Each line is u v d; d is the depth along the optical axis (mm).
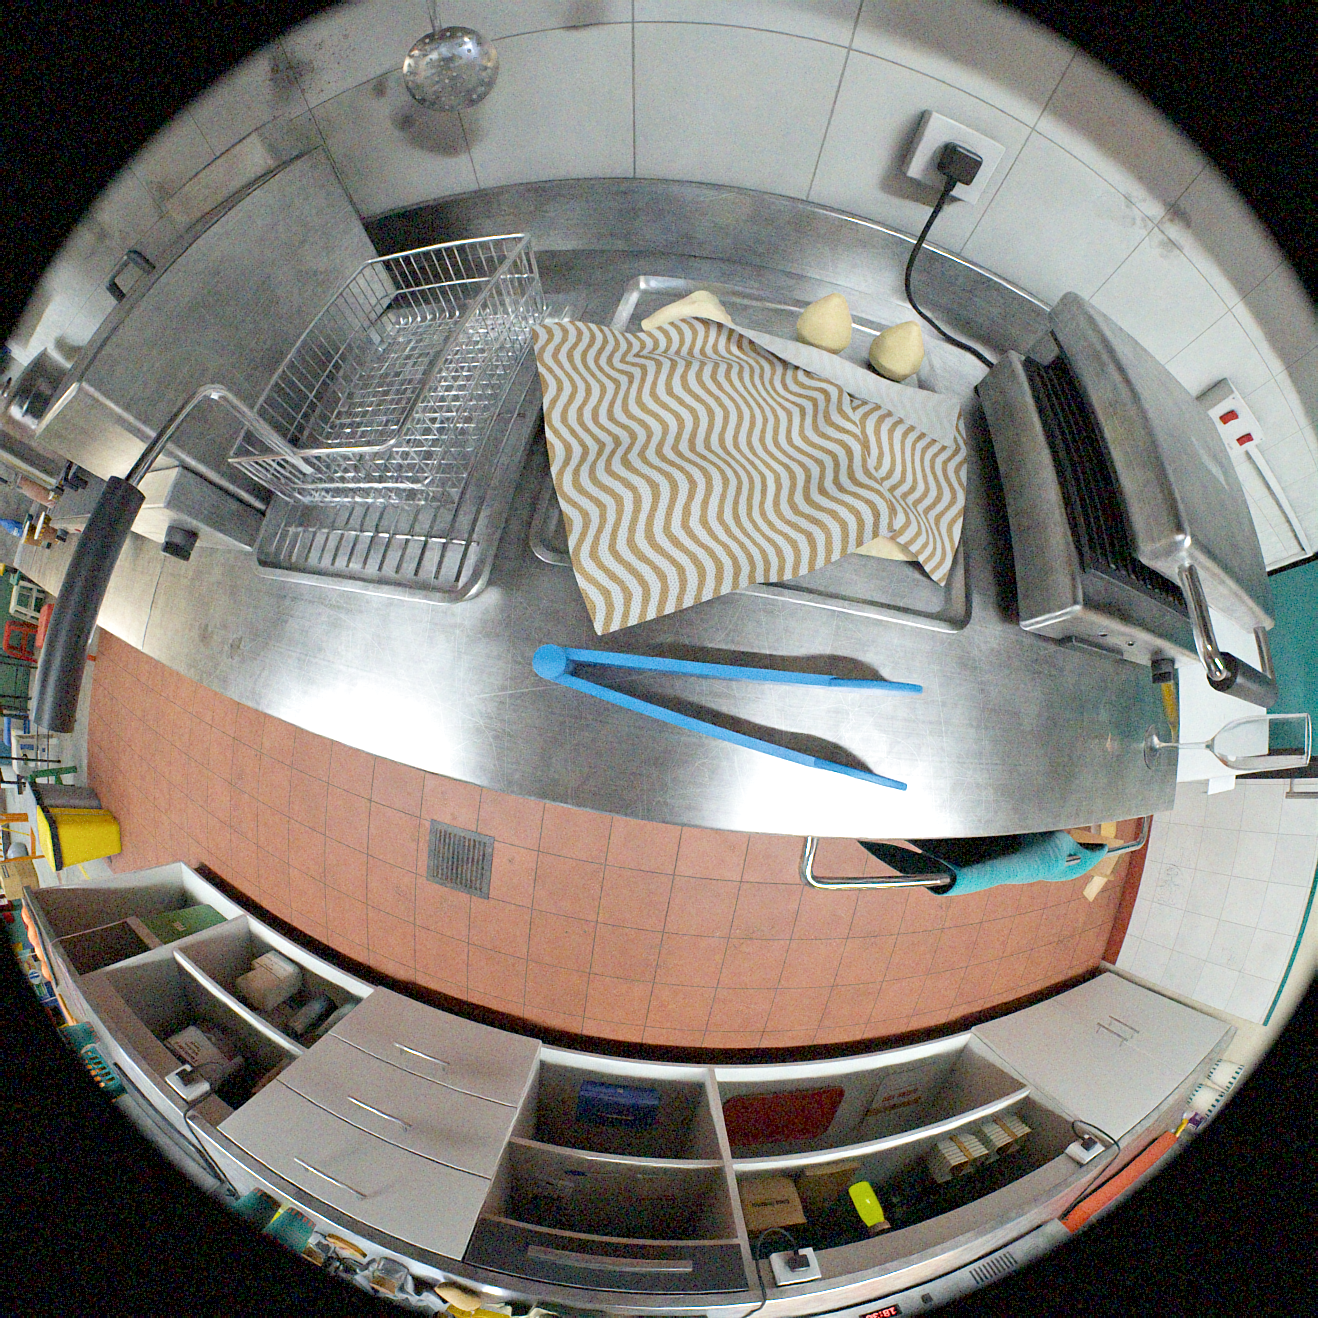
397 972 952
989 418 321
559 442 293
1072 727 285
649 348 334
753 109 184
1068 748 281
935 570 294
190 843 949
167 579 280
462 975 973
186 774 1012
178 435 157
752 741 247
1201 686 356
